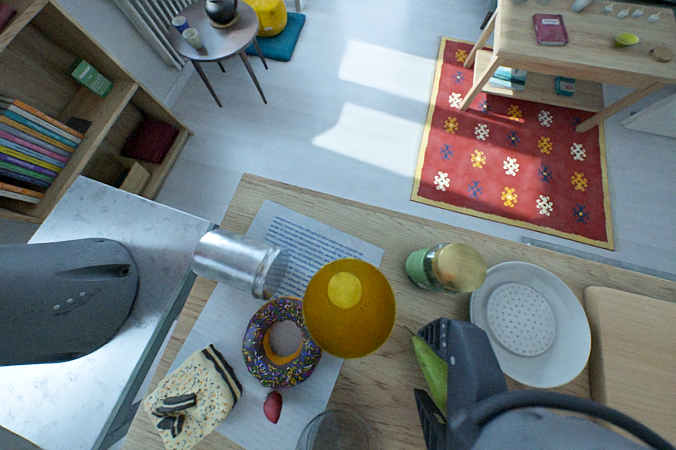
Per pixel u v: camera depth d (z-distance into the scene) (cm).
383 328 15.8
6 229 94.1
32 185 88.7
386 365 26.7
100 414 36.2
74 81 100.9
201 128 145.7
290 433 24.9
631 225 120.9
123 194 47.9
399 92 151.1
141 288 42.0
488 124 141.4
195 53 111.1
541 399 10.5
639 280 28.9
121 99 100.8
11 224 95.1
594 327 26.4
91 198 47.7
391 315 15.4
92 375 37.9
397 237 31.3
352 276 28.9
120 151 126.9
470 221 123.4
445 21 170.5
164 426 21.6
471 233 31.2
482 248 30.6
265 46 158.4
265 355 24.6
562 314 26.9
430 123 142.6
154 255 43.8
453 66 156.3
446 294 28.9
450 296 28.8
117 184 120.5
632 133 137.9
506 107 144.9
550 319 26.5
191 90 155.4
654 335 25.5
